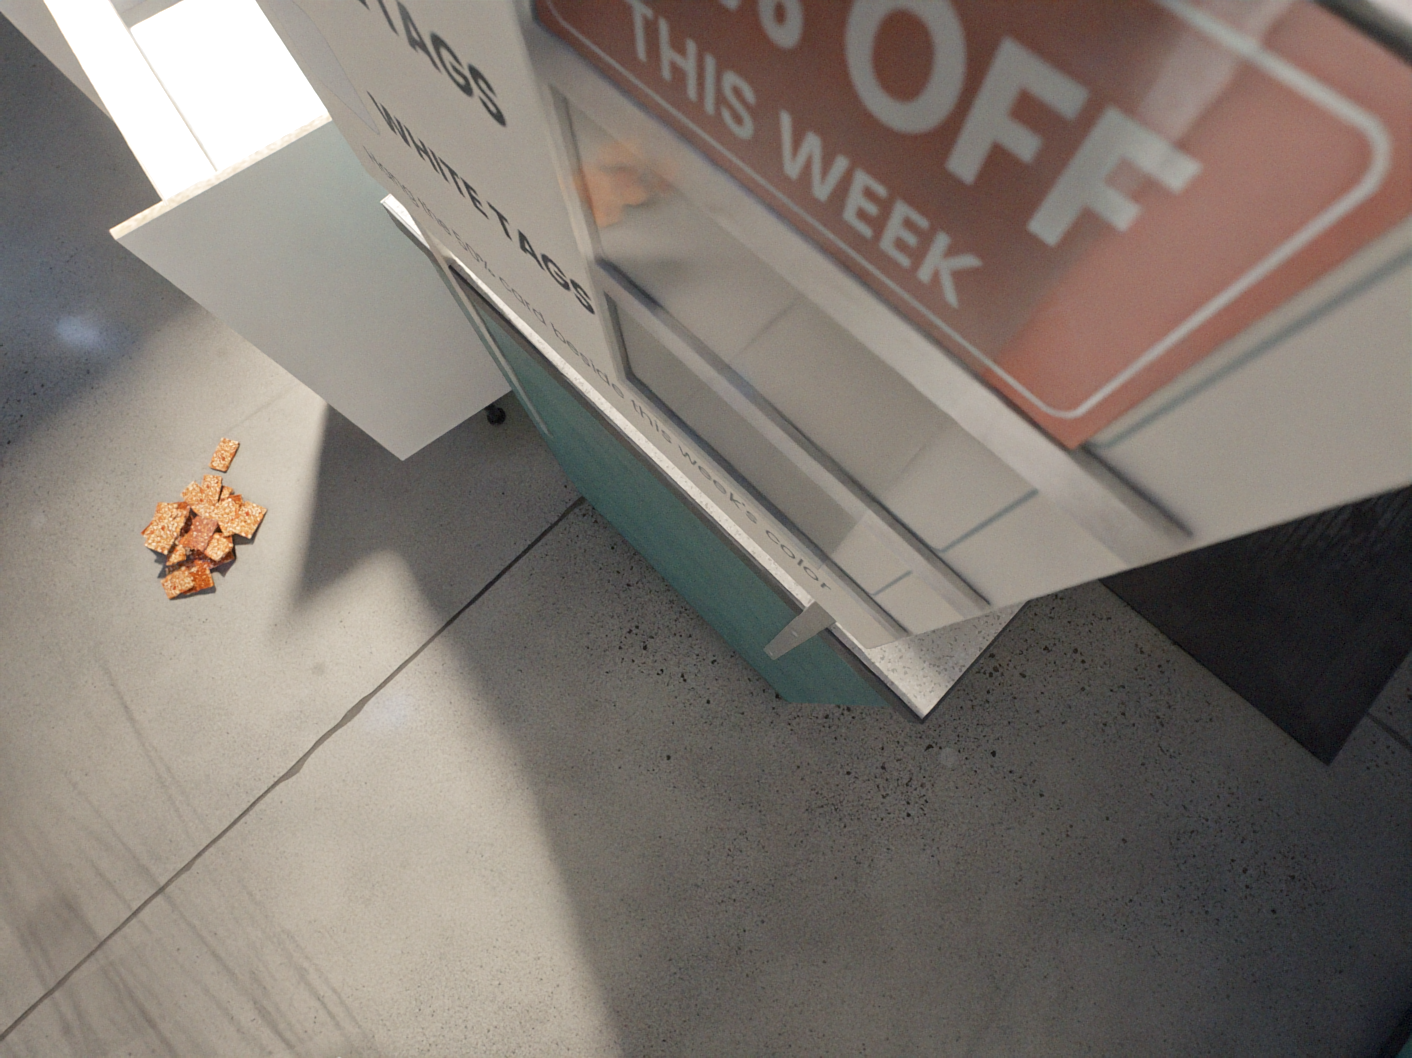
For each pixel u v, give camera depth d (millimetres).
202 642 1473
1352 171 78
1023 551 202
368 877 1341
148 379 1644
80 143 1836
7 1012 1299
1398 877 1287
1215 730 1364
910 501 236
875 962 1276
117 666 1465
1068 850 1315
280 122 859
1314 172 81
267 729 1421
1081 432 141
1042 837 1323
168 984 1303
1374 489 106
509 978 1287
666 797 1363
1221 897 1287
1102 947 1271
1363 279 87
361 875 1342
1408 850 1298
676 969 1283
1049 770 1354
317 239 872
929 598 292
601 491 1135
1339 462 107
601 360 427
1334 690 1368
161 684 1452
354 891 1335
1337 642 1392
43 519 1558
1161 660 1402
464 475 1554
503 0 197
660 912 1309
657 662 1433
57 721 1438
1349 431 102
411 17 257
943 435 189
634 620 1457
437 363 1223
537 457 1560
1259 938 1268
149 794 1394
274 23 432
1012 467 166
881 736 1381
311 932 1318
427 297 1074
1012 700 1391
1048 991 1255
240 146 851
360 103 414
